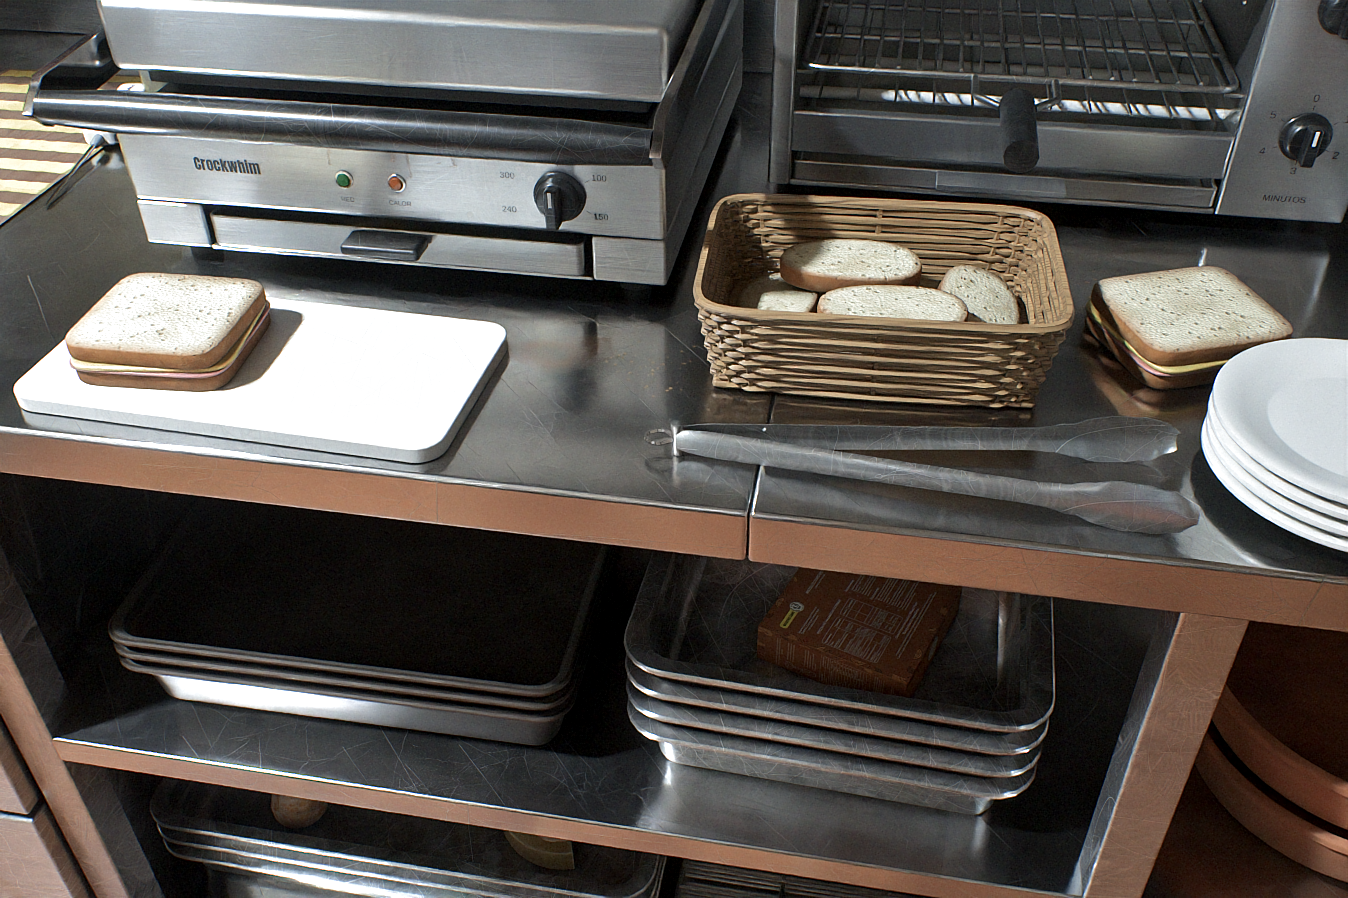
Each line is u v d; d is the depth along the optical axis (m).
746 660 1.017
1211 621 0.739
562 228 0.876
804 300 0.841
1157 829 0.862
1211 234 0.977
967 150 0.977
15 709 1.039
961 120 0.965
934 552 0.707
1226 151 0.940
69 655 1.137
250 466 0.768
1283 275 0.925
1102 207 1.016
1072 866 0.949
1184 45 0.983
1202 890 0.931
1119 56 1.148
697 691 0.941
